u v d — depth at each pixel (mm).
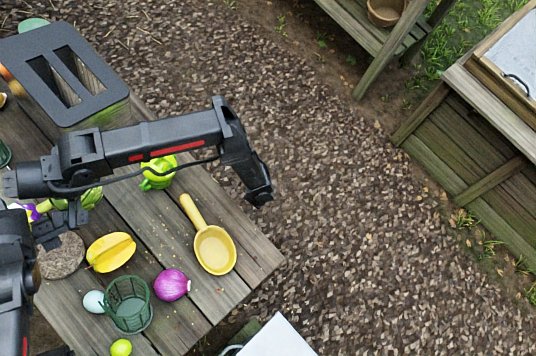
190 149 719
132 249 930
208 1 2444
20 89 903
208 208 1076
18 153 1001
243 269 1028
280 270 1811
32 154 1009
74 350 767
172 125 691
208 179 1114
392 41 2033
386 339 1804
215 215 1073
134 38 2165
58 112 862
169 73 2126
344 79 2472
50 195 682
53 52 925
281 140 2135
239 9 2488
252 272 1031
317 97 2343
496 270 2143
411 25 1940
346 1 2292
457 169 2161
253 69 2299
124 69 2060
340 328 1768
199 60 2222
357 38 2182
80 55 941
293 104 2268
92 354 855
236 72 2257
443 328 1908
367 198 2121
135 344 885
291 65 2398
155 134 679
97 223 979
